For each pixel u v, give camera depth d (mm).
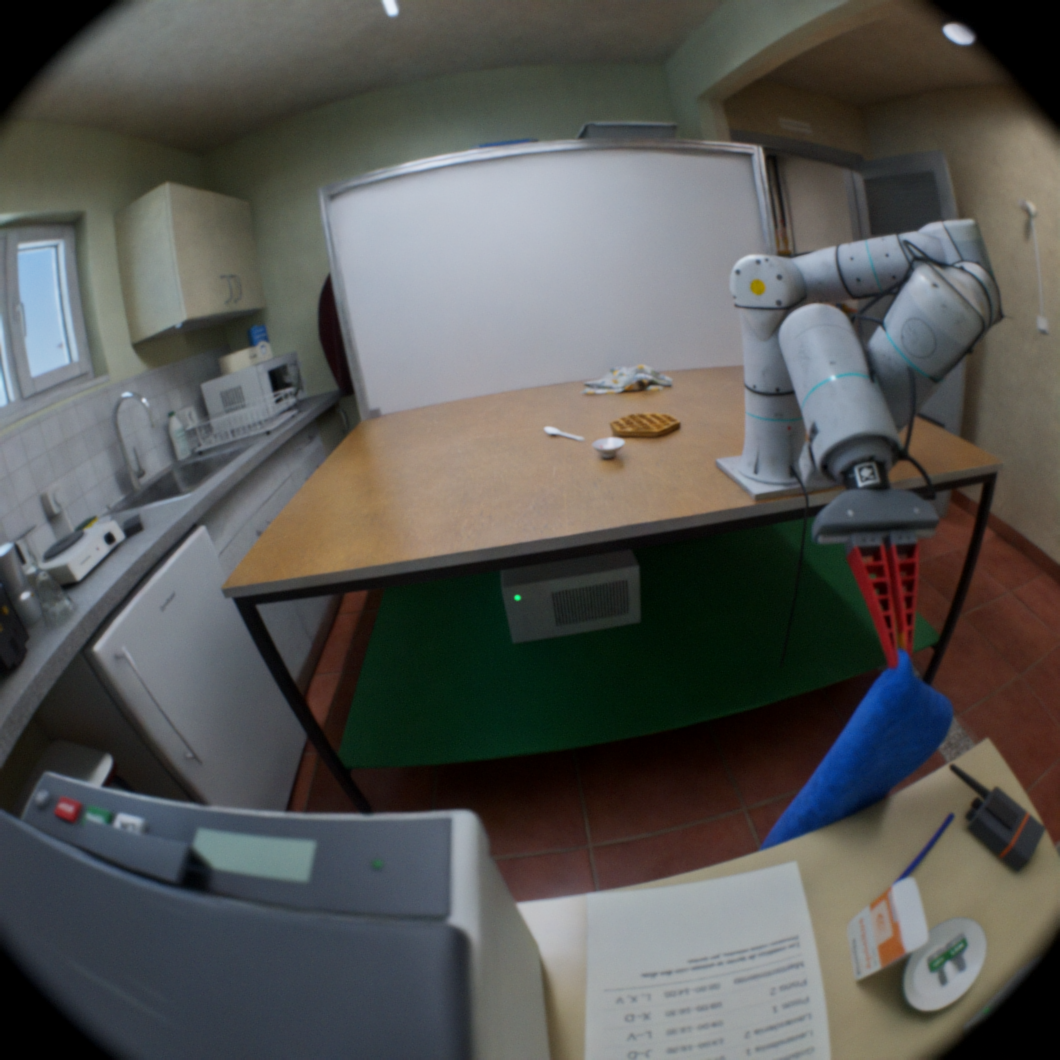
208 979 110
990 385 1707
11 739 397
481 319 1863
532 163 1574
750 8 856
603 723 1204
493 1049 122
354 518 1052
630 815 1163
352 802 1199
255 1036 90
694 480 966
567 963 322
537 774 1340
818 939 276
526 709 1290
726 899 348
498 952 188
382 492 1167
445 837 214
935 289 317
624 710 1231
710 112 1653
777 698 1149
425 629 1674
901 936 185
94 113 734
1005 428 1662
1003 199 1058
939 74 814
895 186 1661
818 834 379
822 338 435
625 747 1378
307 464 2019
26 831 149
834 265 661
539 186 1622
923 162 1342
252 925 142
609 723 1201
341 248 1679
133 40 459
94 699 733
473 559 856
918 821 340
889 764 356
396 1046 98
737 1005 244
